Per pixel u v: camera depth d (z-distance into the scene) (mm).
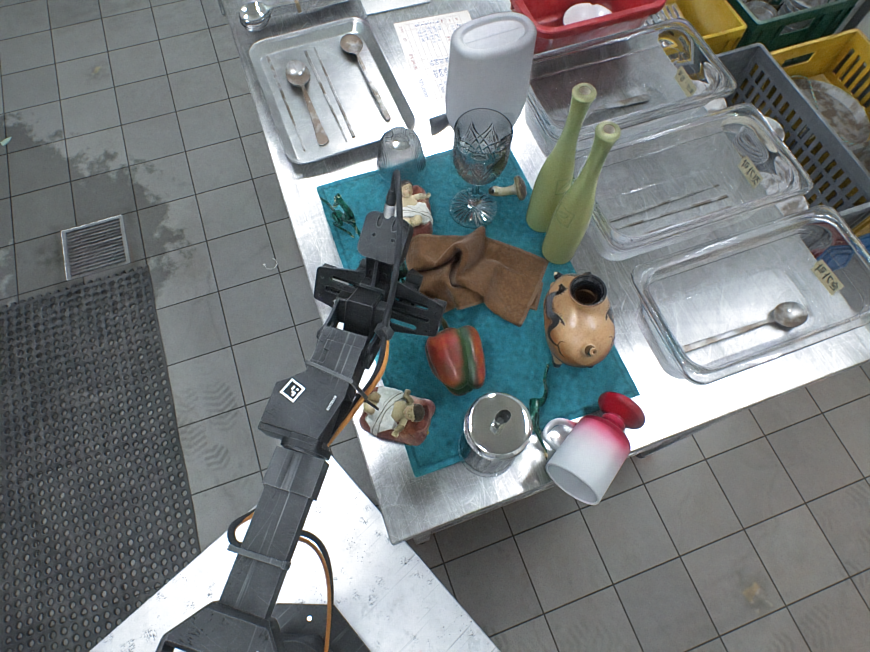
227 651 421
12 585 1413
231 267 1800
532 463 724
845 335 803
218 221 1869
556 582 1442
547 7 1033
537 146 934
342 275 615
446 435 733
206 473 1540
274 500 470
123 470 1531
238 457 1558
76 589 1412
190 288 1767
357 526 874
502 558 1463
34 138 1999
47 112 2048
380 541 866
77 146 1987
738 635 1399
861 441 1601
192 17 2257
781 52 1580
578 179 682
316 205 880
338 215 833
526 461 725
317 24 1043
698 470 1562
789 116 1532
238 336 1704
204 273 1790
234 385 1642
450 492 708
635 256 851
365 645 804
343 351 514
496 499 706
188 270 1793
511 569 1453
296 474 474
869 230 1511
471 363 710
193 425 1593
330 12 1056
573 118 655
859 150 1480
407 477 715
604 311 714
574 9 1033
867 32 1660
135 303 1733
